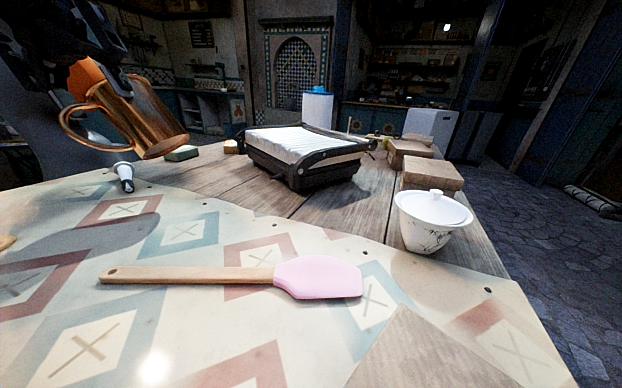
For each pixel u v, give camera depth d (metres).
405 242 0.304
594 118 2.541
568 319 1.076
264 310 0.210
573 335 1.001
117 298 0.211
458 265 0.289
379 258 0.289
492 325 0.212
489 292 0.249
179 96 4.150
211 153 0.671
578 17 2.689
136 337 0.181
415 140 0.766
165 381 0.156
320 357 0.176
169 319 0.196
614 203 2.226
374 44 5.032
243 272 0.237
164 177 0.483
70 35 0.248
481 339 0.199
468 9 3.958
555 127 2.650
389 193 0.487
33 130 0.563
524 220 1.978
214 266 0.256
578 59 2.528
